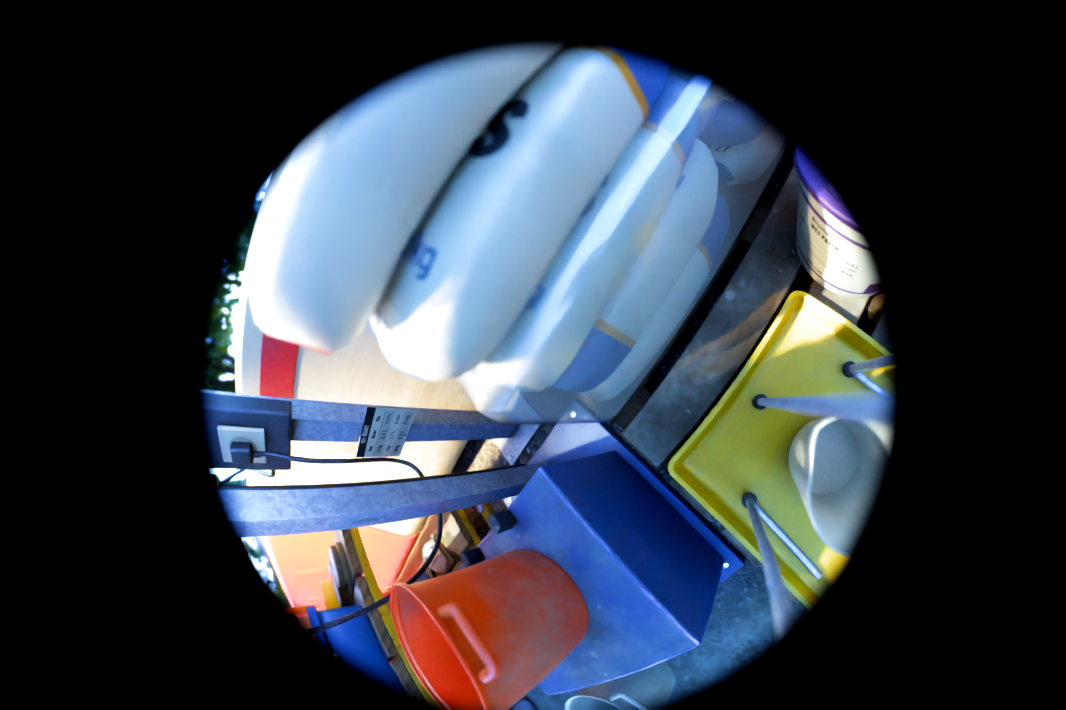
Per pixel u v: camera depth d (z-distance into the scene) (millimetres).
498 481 565
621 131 160
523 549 407
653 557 343
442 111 96
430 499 428
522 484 603
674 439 436
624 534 362
